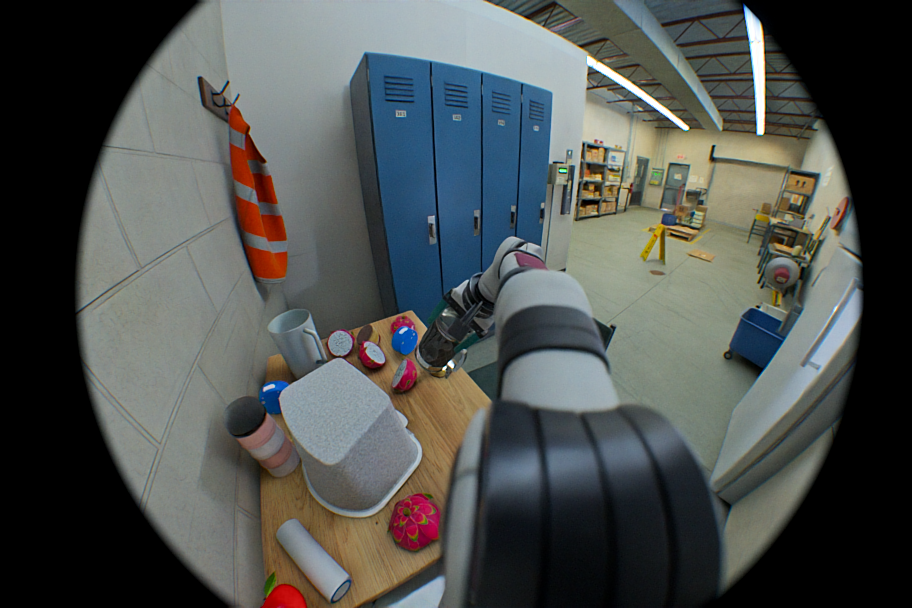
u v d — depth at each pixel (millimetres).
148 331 260
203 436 312
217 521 249
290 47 912
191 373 341
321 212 1361
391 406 420
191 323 386
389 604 315
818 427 472
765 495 536
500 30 1454
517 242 303
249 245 815
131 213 256
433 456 505
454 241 1459
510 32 1498
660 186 9097
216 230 602
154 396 236
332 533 349
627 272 3217
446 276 1525
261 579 261
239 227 825
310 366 670
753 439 697
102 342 173
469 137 1244
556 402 69
